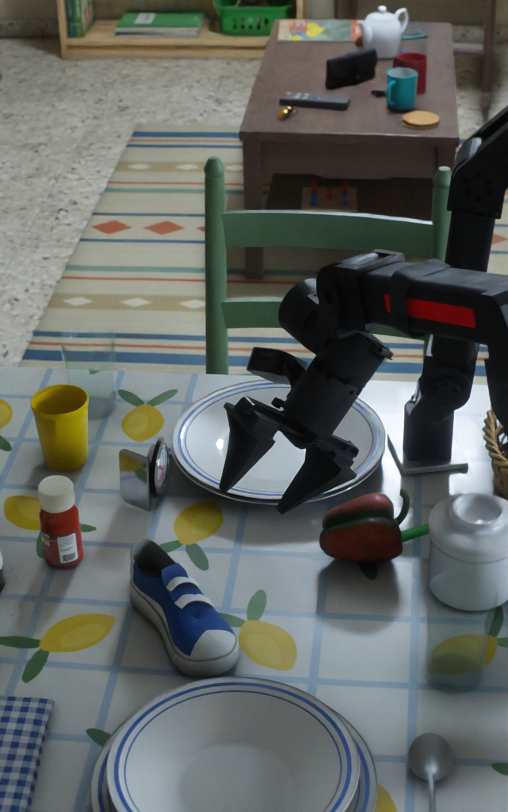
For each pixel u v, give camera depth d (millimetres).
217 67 5218
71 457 1661
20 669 1383
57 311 3584
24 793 1226
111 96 4973
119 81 5112
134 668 1383
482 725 1304
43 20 5586
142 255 3845
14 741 1281
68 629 1434
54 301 3630
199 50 5300
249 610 1455
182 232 3964
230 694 1292
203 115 4778
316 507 1604
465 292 1132
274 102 3637
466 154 1453
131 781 1203
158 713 1269
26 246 3930
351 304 1271
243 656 1395
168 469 1640
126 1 5492
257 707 1285
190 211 4085
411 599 1463
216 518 1590
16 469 1680
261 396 1764
